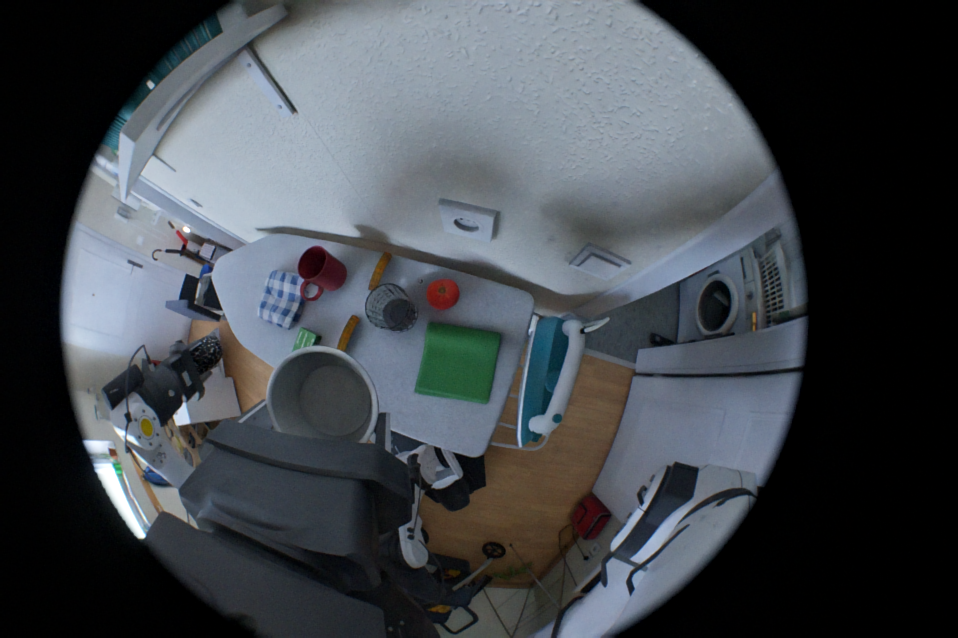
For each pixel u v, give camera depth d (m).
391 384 0.495
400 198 0.353
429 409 0.475
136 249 0.839
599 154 0.145
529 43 0.072
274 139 0.233
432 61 0.111
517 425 0.452
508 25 0.061
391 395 0.490
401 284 0.533
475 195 0.291
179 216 0.976
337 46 0.093
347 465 0.083
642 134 0.097
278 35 0.061
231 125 0.184
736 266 0.521
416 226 0.439
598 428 1.134
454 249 0.490
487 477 1.182
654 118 0.075
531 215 0.288
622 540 0.060
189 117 0.128
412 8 0.057
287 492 0.060
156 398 0.154
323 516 0.054
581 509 0.938
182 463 0.164
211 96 0.108
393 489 0.081
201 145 0.217
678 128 0.065
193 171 0.317
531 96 0.121
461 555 1.053
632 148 0.117
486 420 0.455
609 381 1.182
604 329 1.248
